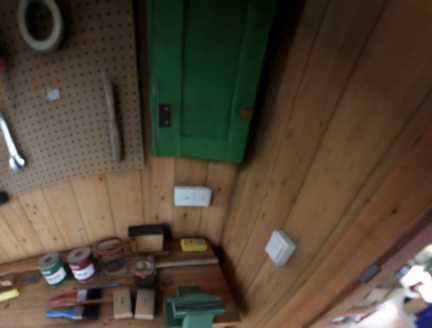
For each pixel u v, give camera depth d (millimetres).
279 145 278
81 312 593
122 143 433
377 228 128
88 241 814
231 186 581
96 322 581
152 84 233
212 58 157
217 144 331
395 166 79
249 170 446
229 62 159
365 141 104
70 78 235
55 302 634
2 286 736
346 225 188
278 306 446
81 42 165
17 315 625
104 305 624
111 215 704
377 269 149
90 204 647
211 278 669
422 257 1316
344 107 105
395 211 97
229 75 181
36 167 454
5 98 233
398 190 86
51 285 689
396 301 1440
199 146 341
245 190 508
